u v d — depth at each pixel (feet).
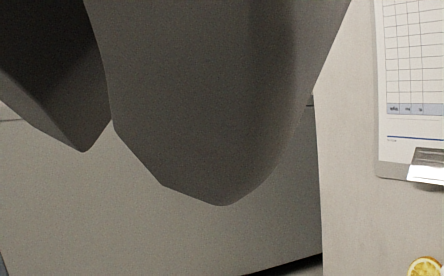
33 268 1.894
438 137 1.483
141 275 2.172
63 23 0.235
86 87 0.273
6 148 1.860
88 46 0.255
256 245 2.538
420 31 1.511
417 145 1.564
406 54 1.575
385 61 1.663
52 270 1.941
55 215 1.966
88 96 0.281
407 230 1.629
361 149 1.817
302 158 2.736
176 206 2.289
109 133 2.120
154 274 2.208
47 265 1.930
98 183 2.082
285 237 2.649
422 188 1.566
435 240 1.518
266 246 2.575
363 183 1.817
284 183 2.657
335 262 1.973
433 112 1.495
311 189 2.767
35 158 1.929
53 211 1.962
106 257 2.083
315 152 2.794
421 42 1.512
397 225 1.671
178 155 0.202
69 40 0.241
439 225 1.503
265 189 2.583
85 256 2.029
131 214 2.162
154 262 2.212
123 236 2.134
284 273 2.772
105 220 2.091
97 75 0.280
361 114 1.806
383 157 1.705
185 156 0.199
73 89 0.259
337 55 1.895
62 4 0.232
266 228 2.578
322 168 2.021
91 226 2.053
